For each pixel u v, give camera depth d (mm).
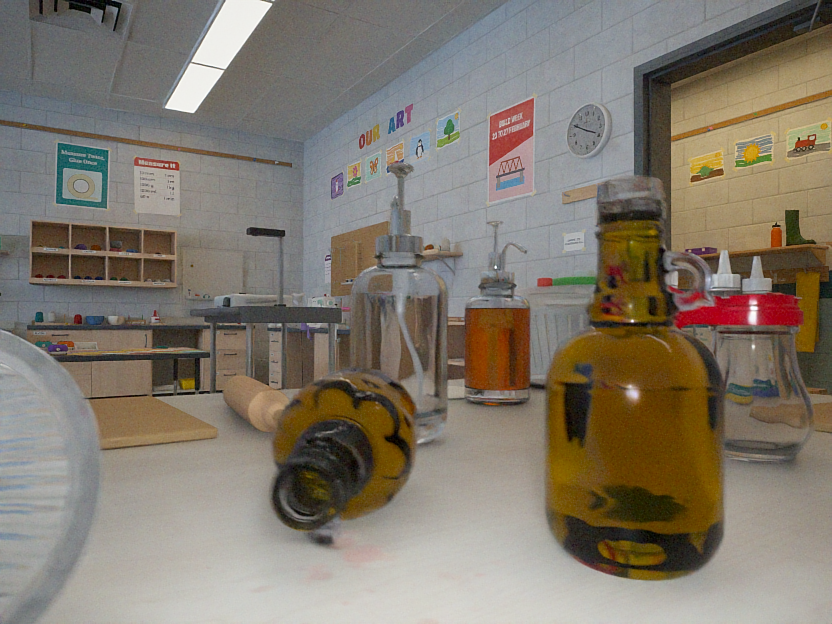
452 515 300
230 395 607
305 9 4049
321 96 5609
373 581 223
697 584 222
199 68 4883
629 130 3102
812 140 4389
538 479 370
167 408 604
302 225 6996
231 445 468
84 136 5821
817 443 484
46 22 4239
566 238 3465
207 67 4863
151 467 397
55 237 5684
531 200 3721
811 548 258
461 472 386
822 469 398
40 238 5620
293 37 4448
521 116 3805
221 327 6084
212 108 5935
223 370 6114
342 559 244
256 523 287
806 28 2470
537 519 295
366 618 195
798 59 4480
